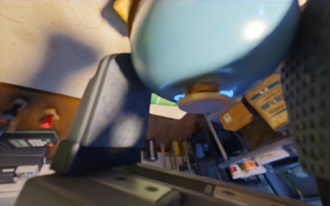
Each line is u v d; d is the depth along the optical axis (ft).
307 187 8.021
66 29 0.646
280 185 8.347
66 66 0.789
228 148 10.671
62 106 1.553
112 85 0.182
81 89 0.938
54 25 0.628
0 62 0.722
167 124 7.166
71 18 0.616
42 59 0.738
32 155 1.998
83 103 0.170
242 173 4.001
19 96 1.355
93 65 0.811
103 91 0.168
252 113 4.695
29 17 0.596
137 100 0.234
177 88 0.172
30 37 0.653
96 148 0.165
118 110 0.191
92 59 0.780
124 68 0.206
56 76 0.829
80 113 0.165
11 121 1.490
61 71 0.809
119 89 0.195
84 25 0.644
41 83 0.852
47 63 0.759
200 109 0.181
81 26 0.645
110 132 0.173
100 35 0.687
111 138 0.174
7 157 1.863
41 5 0.571
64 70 0.806
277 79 3.790
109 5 0.600
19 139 1.705
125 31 0.691
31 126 1.742
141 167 0.223
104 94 0.169
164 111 1.322
